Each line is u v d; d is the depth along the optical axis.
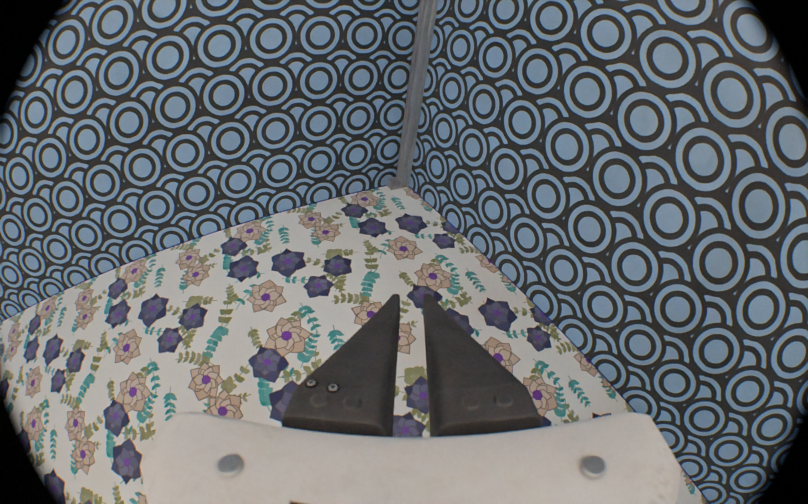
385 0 0.467
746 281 0.214
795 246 0.140
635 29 0.239
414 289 0.571
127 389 0.316
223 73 0.409
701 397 0.284
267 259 0.575
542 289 0.549
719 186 0.226
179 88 0.374
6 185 0.187
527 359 0.483
